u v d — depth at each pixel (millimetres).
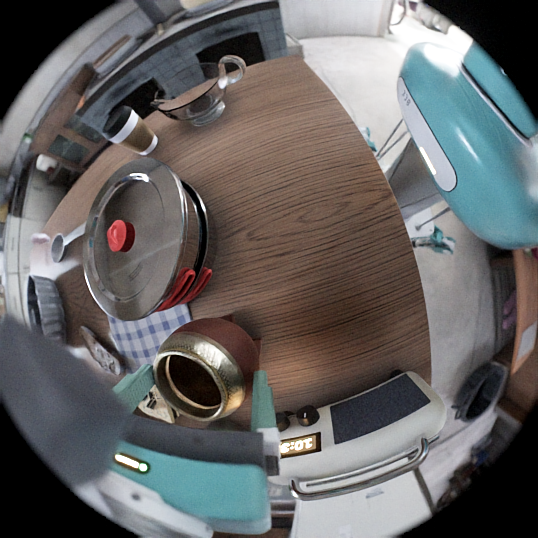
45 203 1040
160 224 171
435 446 681
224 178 264
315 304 238
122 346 293
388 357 217
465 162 114
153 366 137
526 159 59
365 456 112
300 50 872
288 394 239
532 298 401
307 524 285
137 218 178
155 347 278
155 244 171
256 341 232
